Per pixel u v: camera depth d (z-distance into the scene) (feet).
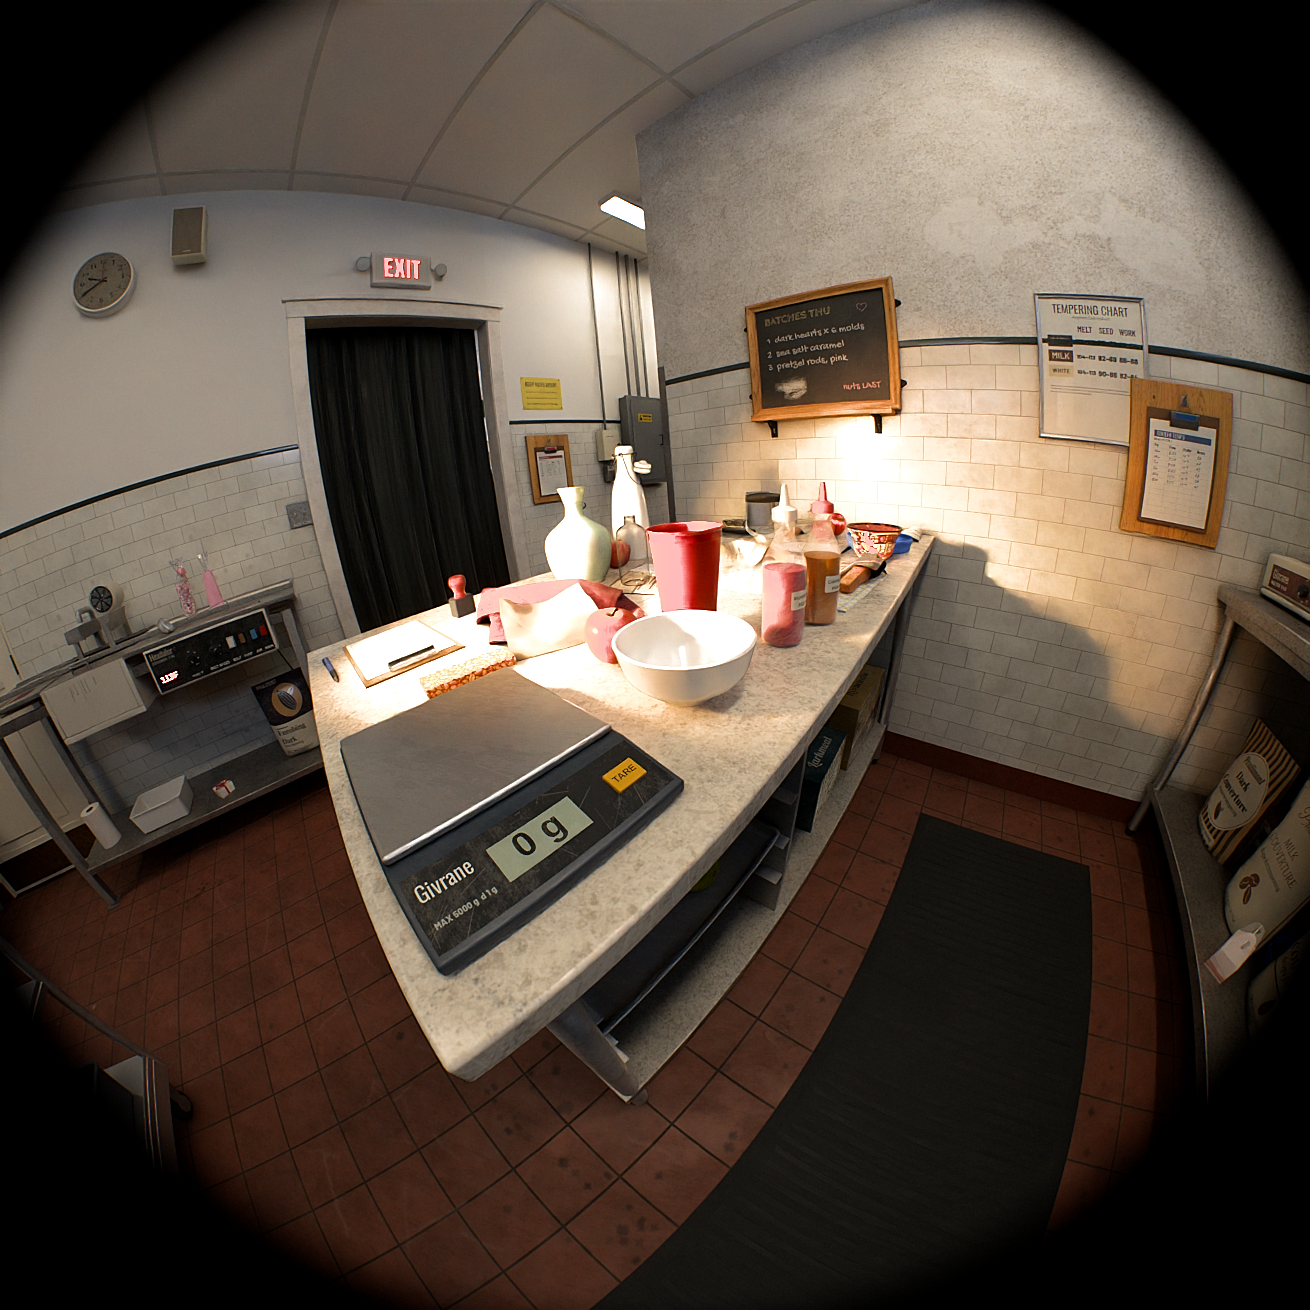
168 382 2.763
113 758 2.796
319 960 2.389
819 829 3.159
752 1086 1.690
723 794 0.870
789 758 0.995
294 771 4.125
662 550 1.478
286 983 2.071
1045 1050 1.206
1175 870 1.458
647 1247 0.730
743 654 1.097
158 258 1.935
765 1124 1.424
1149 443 1.817
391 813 0.694
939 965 2.173
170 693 3.542
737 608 2.015
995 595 3.366
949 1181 0.722
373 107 2.113
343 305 4.250
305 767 4.222
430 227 4.724
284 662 4.914
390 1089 1.516
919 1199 0.691
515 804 0.764
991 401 2.796
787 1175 1.071
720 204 3.635
